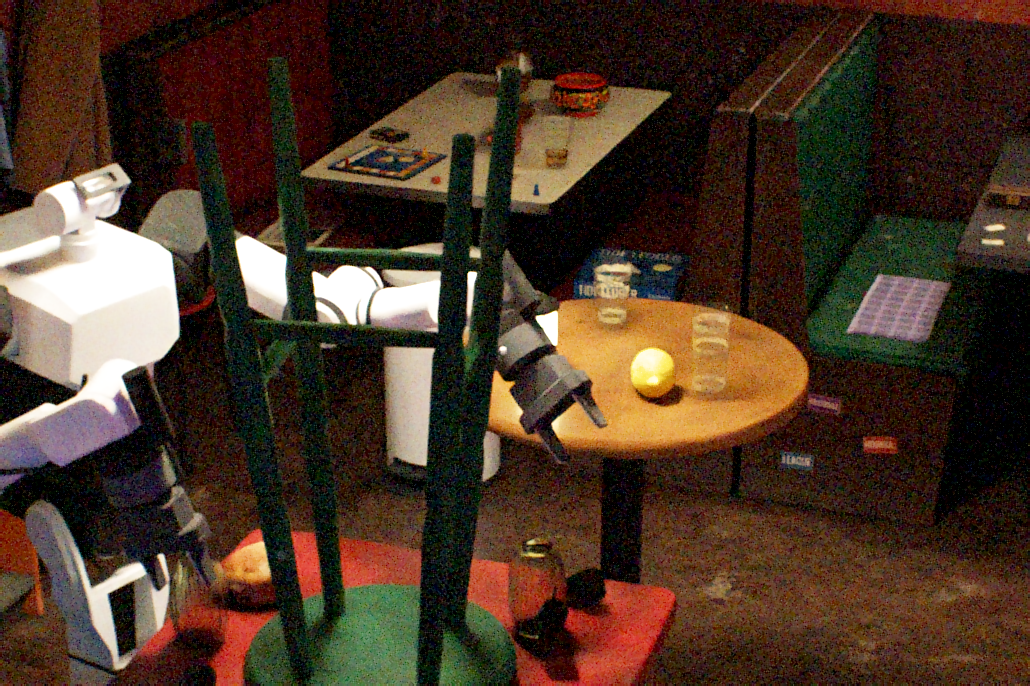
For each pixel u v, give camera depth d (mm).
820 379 5054
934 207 5995
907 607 4724
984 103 5826
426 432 5196
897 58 5864
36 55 4848
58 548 2957
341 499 5233
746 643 4572
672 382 3238
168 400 5762
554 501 5229
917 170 5970
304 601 2582
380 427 5647
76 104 4919
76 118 4932
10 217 2967
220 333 5614
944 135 5903
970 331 5136
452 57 6341
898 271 5540
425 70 6389
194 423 5664
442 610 2330
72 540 2957
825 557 4952
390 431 5282
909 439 5033
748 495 5246
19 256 2827
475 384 2416
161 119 5361
